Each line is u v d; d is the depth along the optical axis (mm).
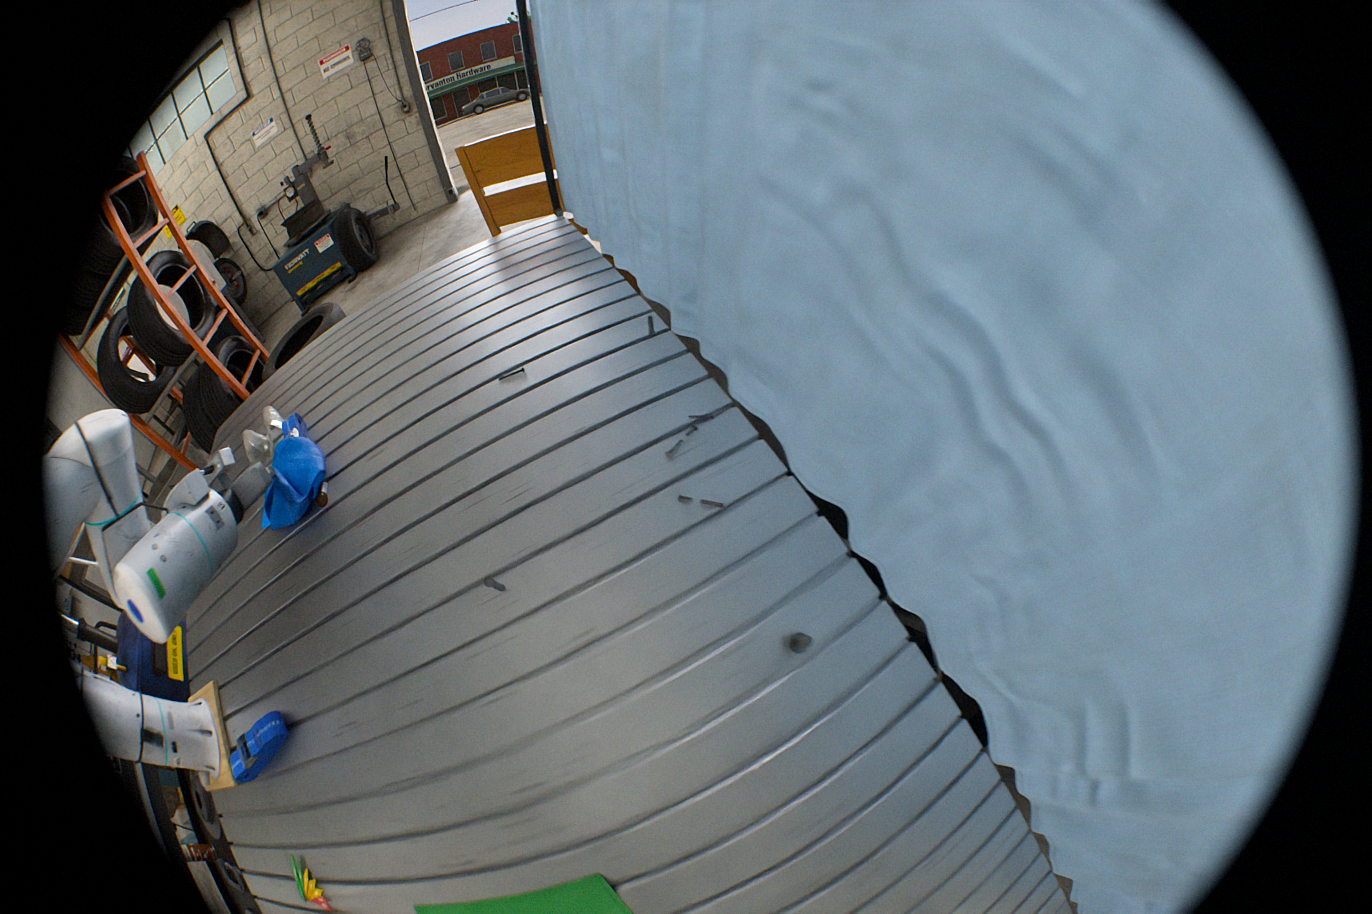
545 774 263
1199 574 67
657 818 248
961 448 204
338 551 355
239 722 183
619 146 408
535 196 853
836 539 389
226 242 1132
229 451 224
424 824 208
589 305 580
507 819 232
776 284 301
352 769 219
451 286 644
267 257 1708
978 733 502
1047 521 162
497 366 511
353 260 1963
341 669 281
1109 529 127
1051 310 116
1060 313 111
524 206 873
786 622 346
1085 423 126
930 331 196
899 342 218
